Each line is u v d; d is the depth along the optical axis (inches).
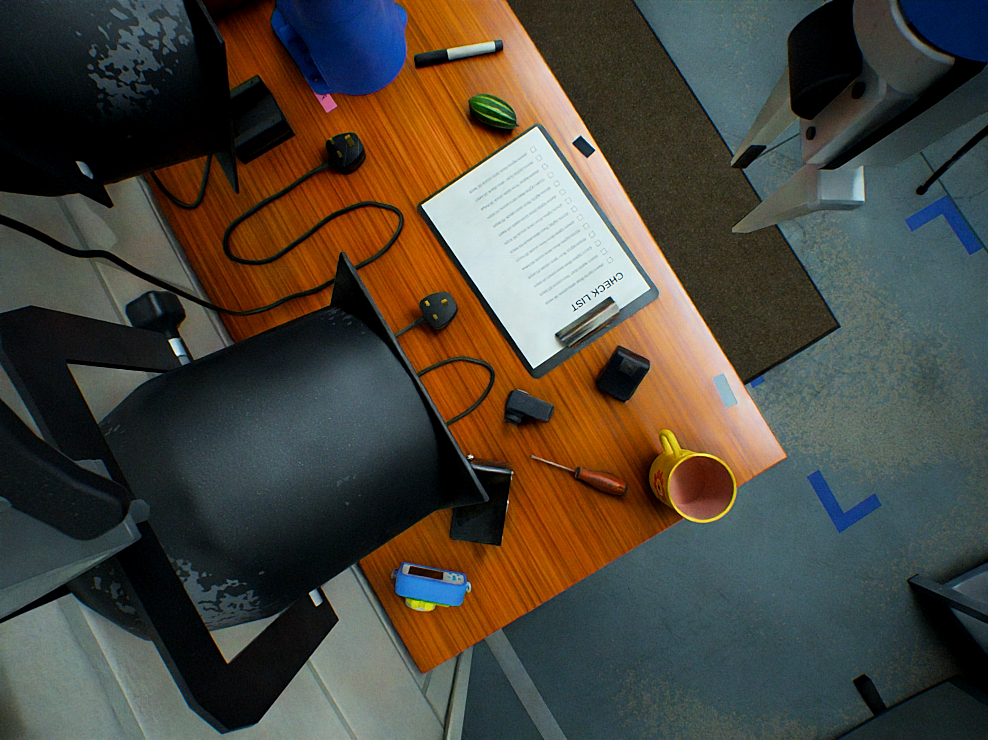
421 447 10.52
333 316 11.17
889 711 63.97
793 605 65.51
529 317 31.59
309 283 31.94
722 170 67.99
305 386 9.81
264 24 32.76
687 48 69.04
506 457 31.37
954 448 66.33
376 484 10.13
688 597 65.64
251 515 8.98
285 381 9.81
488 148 32.28
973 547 65.72
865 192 67.99
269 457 9.20
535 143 32.09
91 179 11.80
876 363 66.91
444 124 32.36
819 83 8.51
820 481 66.22
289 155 32.32
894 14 7.19
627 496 31.22
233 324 31.84
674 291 31.79
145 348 10.35
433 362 31.67
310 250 32.03
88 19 10.49
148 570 7.36
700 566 65.82
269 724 17.84
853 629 65.31
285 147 32.35
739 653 65.27
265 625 20.81
